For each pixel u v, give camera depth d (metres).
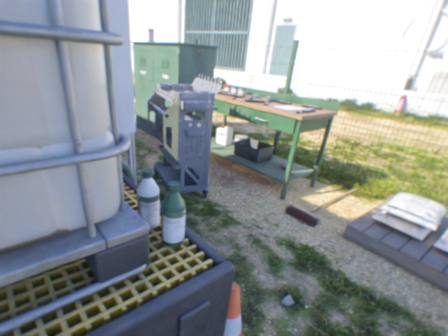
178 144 2.363
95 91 0.495
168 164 3.131
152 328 0.631
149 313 0.608
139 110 4.849
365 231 2.150
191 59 3.704
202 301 0.723
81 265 0.723
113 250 0.617
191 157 2.474
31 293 0.633
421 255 1.916
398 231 2.180
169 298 0.644
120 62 1.822
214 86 2.378
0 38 0.383
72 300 0.604
